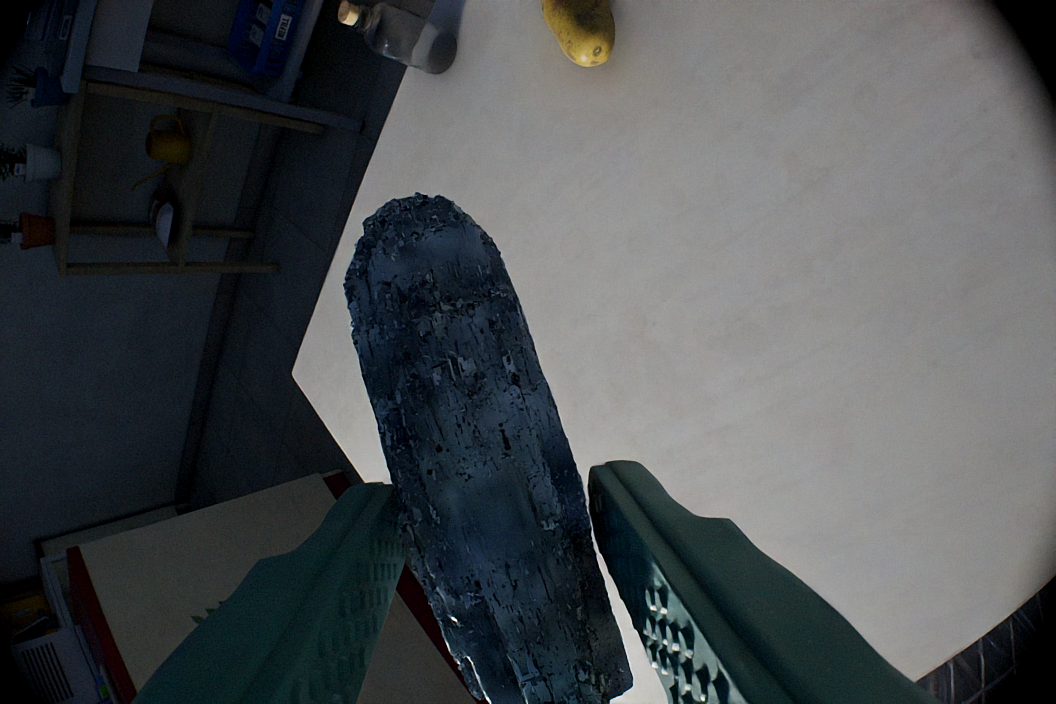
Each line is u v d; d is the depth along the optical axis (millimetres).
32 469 2172
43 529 2443
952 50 224
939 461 252
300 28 1331
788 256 290
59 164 1358
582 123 359
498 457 80
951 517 250
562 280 384
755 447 313
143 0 999
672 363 340
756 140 292
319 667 53
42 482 2260
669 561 62
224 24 1574
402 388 81
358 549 73
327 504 1799
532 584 82
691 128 314
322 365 595
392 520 96
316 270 1917
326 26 1737
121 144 1607
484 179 418
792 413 298
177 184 1707
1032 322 220
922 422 256
